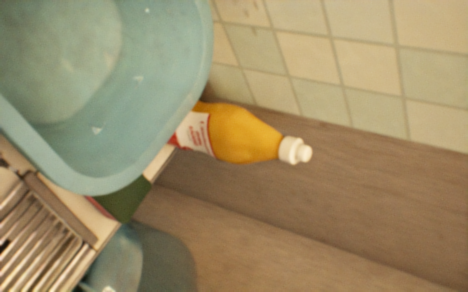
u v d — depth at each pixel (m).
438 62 0.535
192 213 1.168
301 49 0.625
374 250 0.936
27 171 0.594
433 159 0.659
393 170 0.720
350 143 0.723
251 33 0.649
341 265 0.987
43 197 0.613
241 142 0.651
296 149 0.626
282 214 1.018
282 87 0.702
